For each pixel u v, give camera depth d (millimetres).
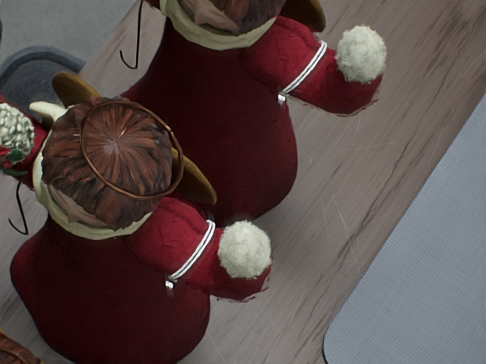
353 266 488
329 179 499
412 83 514
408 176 501
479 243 491
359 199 497
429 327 479
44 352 469
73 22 1308
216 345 475
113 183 316
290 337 478
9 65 803
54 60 807
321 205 495
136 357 450
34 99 792
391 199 498
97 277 395
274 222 492
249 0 350
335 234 492
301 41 383
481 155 502
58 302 433
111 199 326
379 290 482
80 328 438
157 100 439
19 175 356
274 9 358
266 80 388
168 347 455
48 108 364
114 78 505
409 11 524
